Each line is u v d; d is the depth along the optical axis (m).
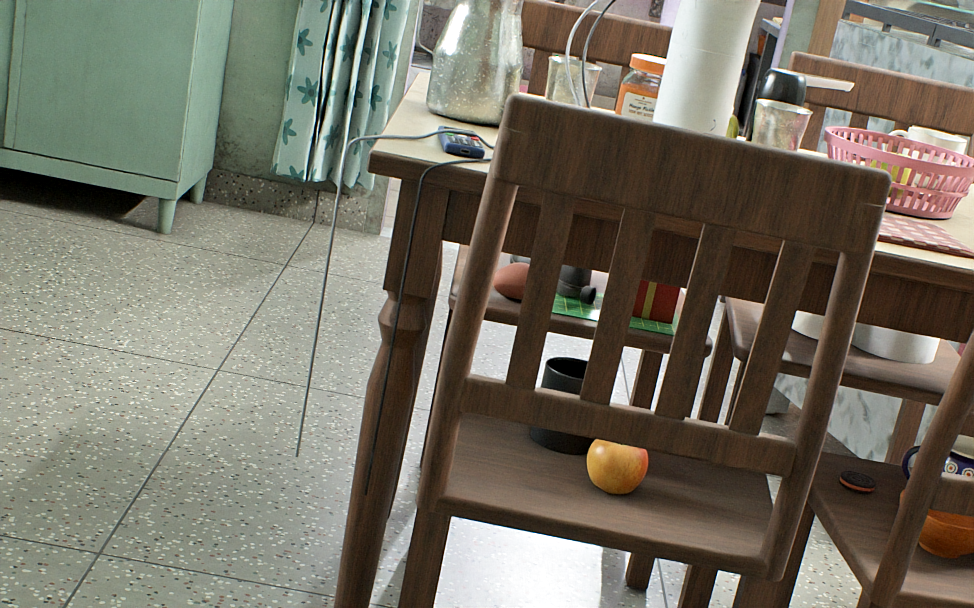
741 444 1.568
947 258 1.793
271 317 3.530
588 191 1.446
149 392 2.930
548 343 3.778
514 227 1.807
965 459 1.810
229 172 4.428
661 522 1.664
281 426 2.899
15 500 2.382
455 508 1.617
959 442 1.880
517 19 2.022
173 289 3.584
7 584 2.131
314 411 3.010
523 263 2.408
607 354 1.539
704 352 2.391
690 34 1.834
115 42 3.847
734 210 1.445
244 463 2.698
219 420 2.866
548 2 2.641
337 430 2.938
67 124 3.916
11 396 2.775
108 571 2.225
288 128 4.306
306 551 2.416
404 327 1.829
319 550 2.429
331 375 3.232
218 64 4.212
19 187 4.186
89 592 2.156
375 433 1.816
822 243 1.452
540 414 1.568
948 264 1.758
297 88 4.268
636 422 1.566
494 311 2.350
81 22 3.832
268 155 4.418
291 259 4.042
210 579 2.264
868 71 2.689
